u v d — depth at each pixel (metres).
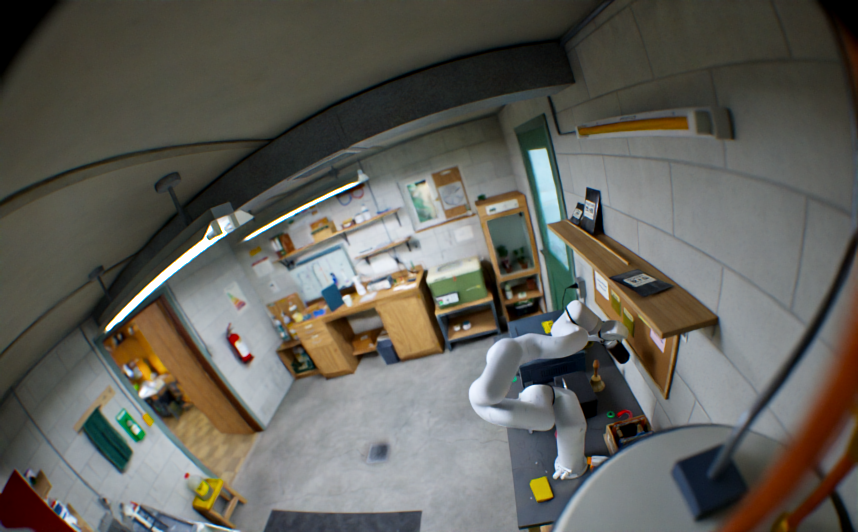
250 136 0.789
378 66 0.677
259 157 0.971
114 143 0.291
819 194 0.162
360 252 3.256
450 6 0.412
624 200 0.833
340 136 0.937
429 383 3.133
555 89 0.865
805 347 0.177
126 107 0.231
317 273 3.420
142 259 1.216
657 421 0.961
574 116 0.929
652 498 0.331
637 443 0.436
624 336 0.933
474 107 0.968
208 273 2.934
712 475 0.279
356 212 3.104
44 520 0.150
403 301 3.134
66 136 0.150
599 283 1.314
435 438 2.495
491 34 0.614
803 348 0.179
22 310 0.377
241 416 3.510
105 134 0.243
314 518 2.114
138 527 1.222
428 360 3.483
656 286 0.677
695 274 0.576
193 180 0.851
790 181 0.211
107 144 0.273
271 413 3.559
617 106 0.621
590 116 0.807
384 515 2.001
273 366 3.810
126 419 1.646
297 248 3.355
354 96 0.883
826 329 0.210
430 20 0.465
